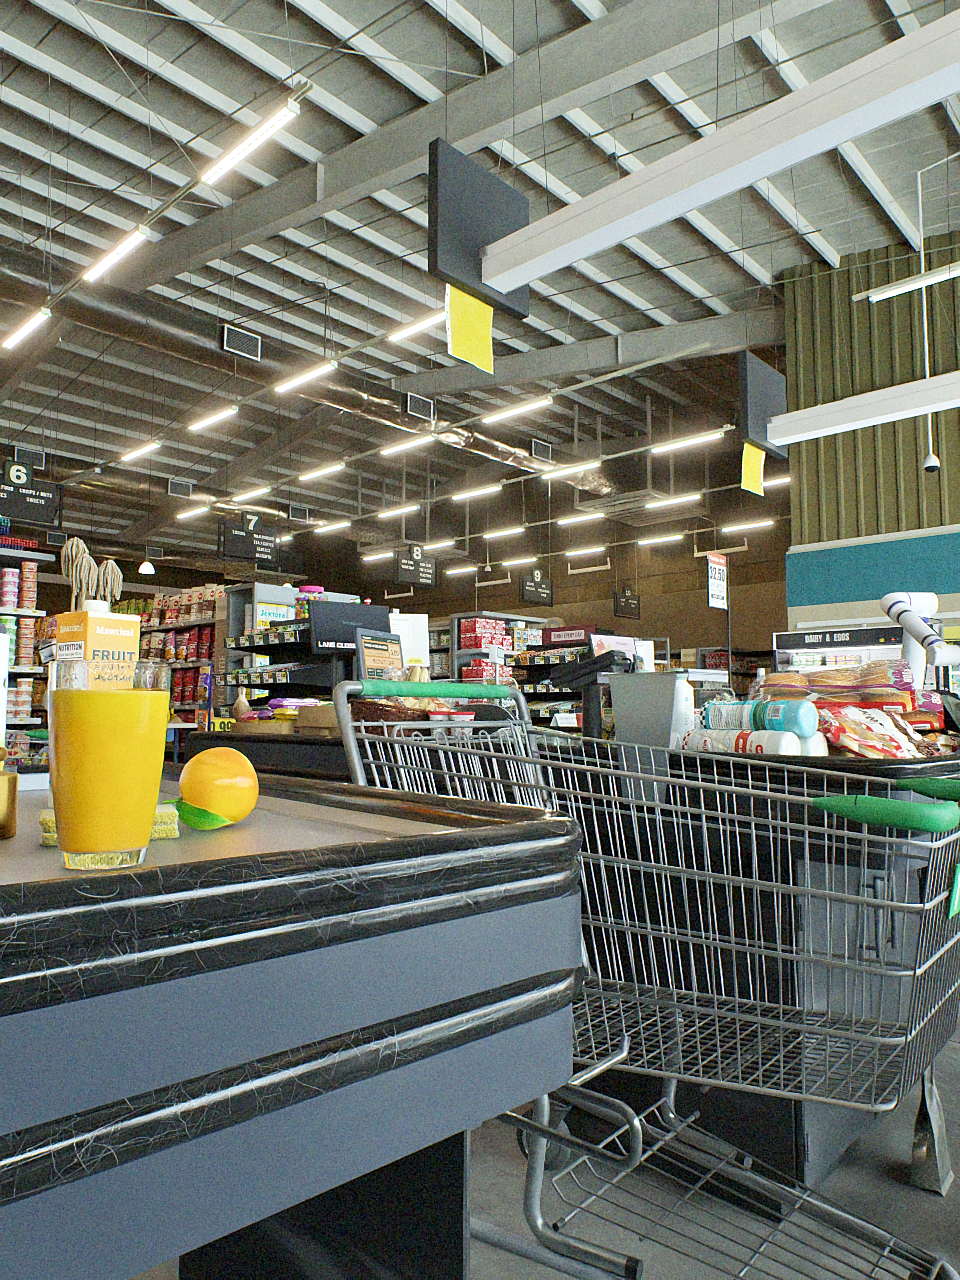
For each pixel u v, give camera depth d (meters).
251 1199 0.433
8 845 0.697
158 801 1.040
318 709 2.784
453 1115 0.525
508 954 0.558
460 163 2.877
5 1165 0.349
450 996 0.523
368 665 3.492
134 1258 0.393
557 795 1.921
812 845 1.496
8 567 6.147
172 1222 0.406
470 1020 0.522
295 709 2.998
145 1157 0.399
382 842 0.498
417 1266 0.738
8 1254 0.359
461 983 0.530
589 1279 1.197
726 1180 1.676
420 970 0.509
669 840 1.712
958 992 1.230
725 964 1.675
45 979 0.365
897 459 10.947
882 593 10.909
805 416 4.270
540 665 5.758
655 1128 1.602
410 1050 0.490
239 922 0.430
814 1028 1.051
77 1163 0.367
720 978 1.680
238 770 0.793
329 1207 0.824
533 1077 0.574
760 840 1.568
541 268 2.832
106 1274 0.385
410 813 0.781
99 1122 0.377
